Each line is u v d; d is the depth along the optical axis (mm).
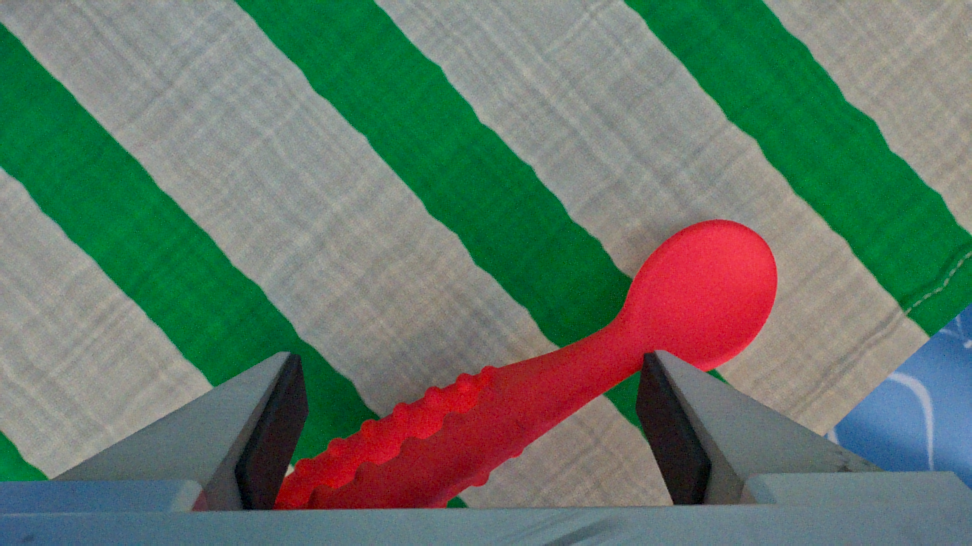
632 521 51
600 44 141
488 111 142
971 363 146
